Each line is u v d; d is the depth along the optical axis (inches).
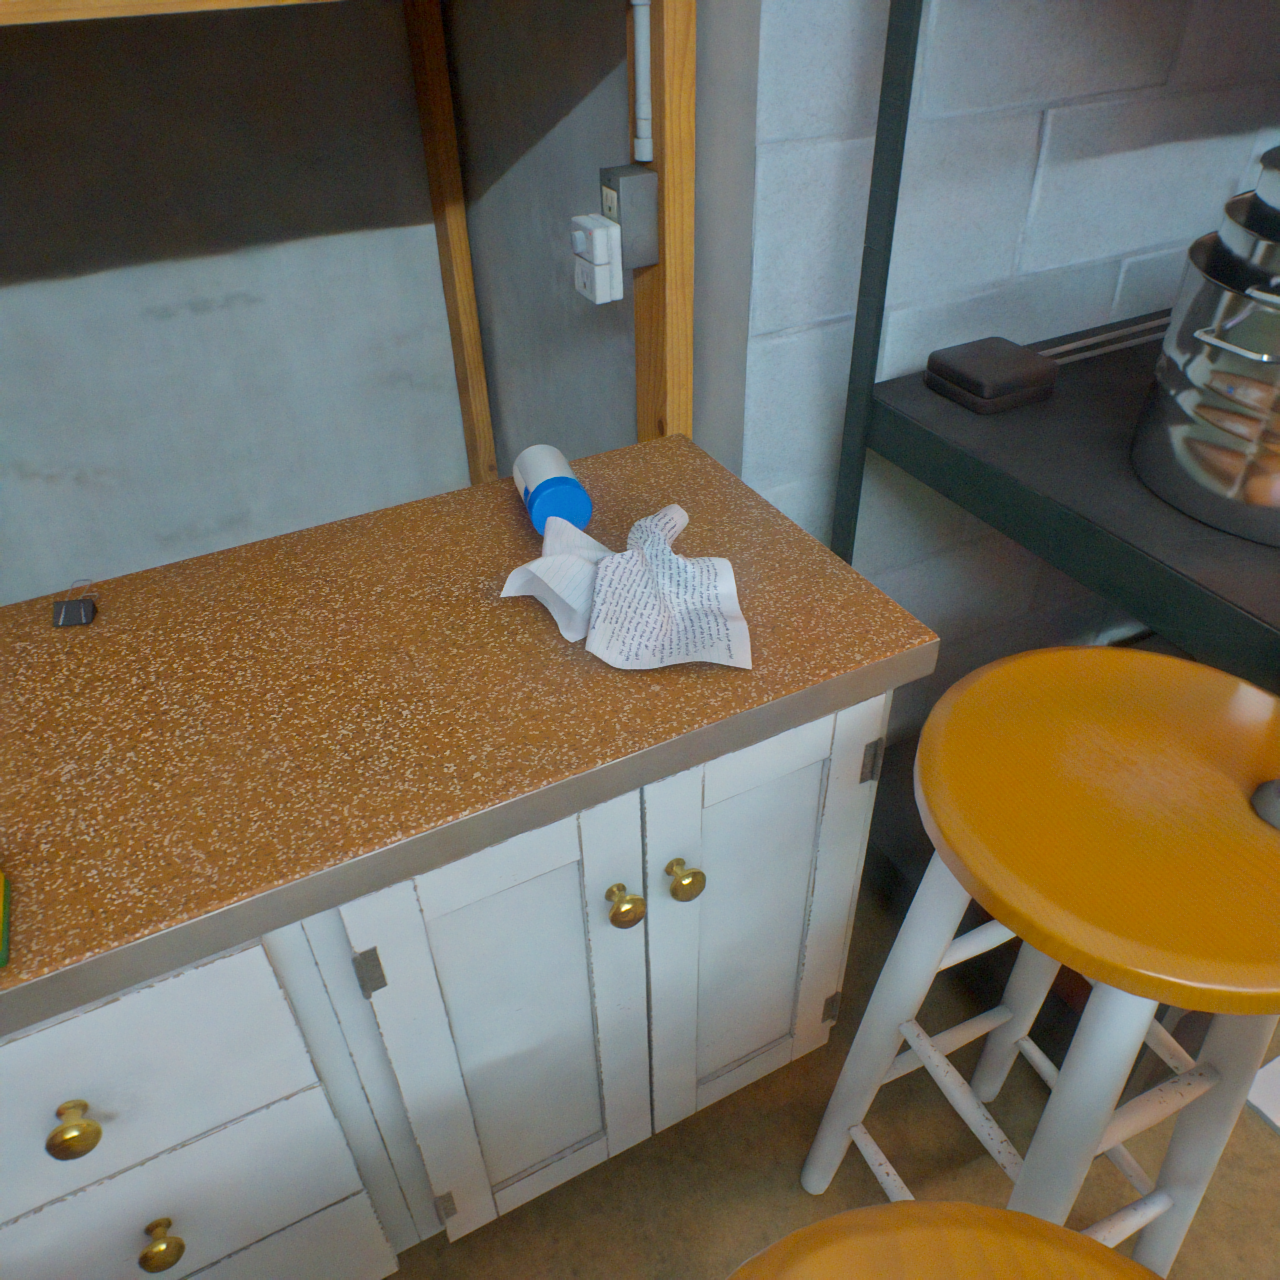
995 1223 18.76
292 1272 37.20
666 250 45.57
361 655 32.67
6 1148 27.07
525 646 32.87
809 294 45.98
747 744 31.19
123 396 72.87
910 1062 42.02
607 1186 47.46
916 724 70.00
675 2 39.86
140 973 24.78
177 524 79.81
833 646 32.53
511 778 28.11
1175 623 34.38
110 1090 27.71
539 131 59.37
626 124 49.87
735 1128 49.51
